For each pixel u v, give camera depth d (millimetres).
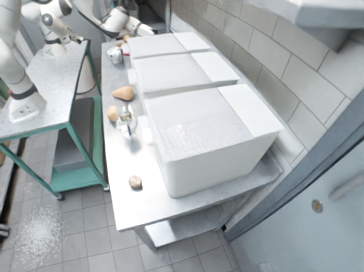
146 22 1561
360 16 214
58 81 1061
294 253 625
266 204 751
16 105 791
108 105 868
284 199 642
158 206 587
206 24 881
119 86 965
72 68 1159
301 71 451
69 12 892
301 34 411
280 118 586
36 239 1222
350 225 395
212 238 1346
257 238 897
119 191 610
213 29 833
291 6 188
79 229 1313
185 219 1239
